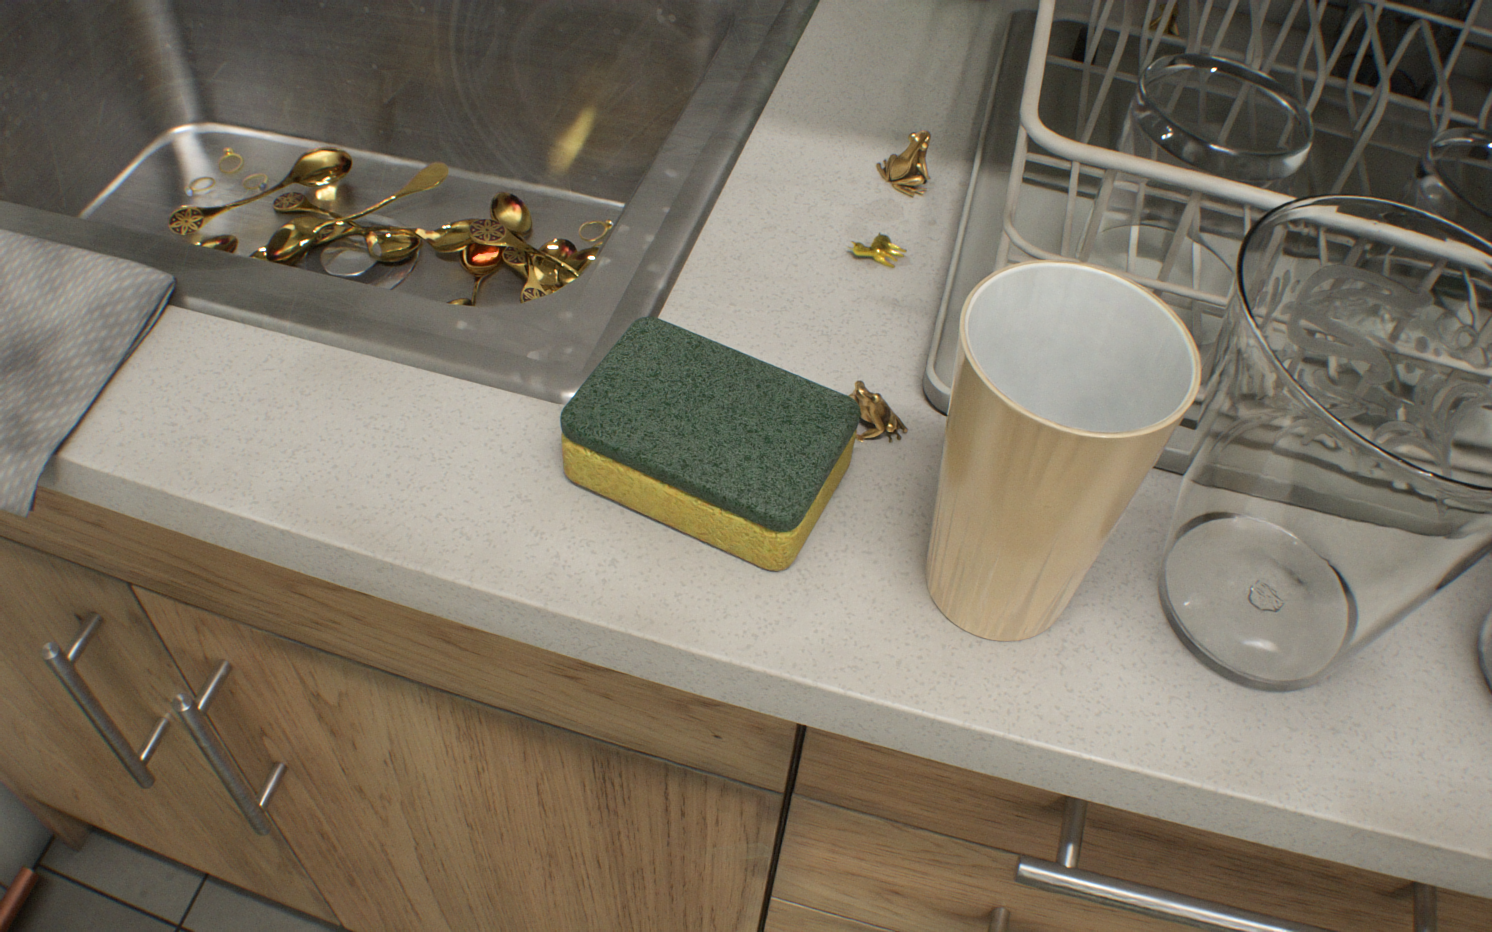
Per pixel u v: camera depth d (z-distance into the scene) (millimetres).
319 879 953
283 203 815
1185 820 412
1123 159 395
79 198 802
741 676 421
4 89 711
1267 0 613
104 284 498
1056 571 387
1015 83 647
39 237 536
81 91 778
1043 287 377
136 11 799
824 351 511
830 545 449
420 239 786
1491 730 409
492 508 452
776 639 423
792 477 426
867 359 510
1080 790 415
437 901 888
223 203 821
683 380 451
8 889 1126
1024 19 683
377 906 957
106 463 456
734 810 602
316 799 795
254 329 505
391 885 895
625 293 524
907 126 619
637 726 563
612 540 445
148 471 454
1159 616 435
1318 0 709
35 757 980
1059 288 377
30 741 946
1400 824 384
